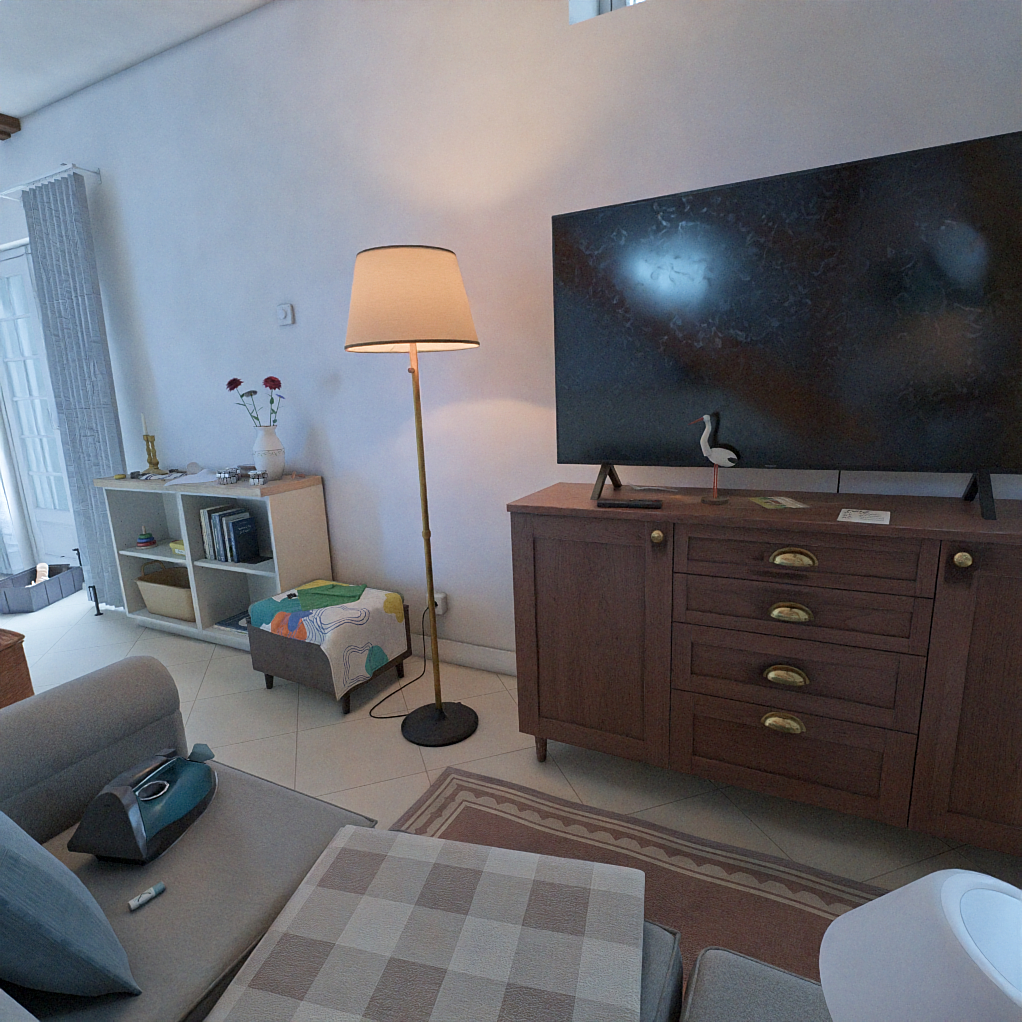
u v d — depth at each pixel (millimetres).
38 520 4232
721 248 1535
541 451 2248
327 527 2836
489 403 2305
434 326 1699
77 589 3895
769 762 1545
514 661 2488
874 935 450
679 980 795
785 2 1635
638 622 1630
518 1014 706
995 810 1334
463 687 2430
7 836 683
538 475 2274
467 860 936
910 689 1353
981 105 1499
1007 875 1424
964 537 1231
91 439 3276
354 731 2145
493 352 2252
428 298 1695
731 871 1456
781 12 1643
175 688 1286
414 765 1936
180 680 2592
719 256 1541
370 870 925
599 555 1641
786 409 1544
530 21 1945
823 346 1478
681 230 1569
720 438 1632
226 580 3018
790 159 1704
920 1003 399
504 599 2463
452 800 1749
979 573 1249
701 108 1777
